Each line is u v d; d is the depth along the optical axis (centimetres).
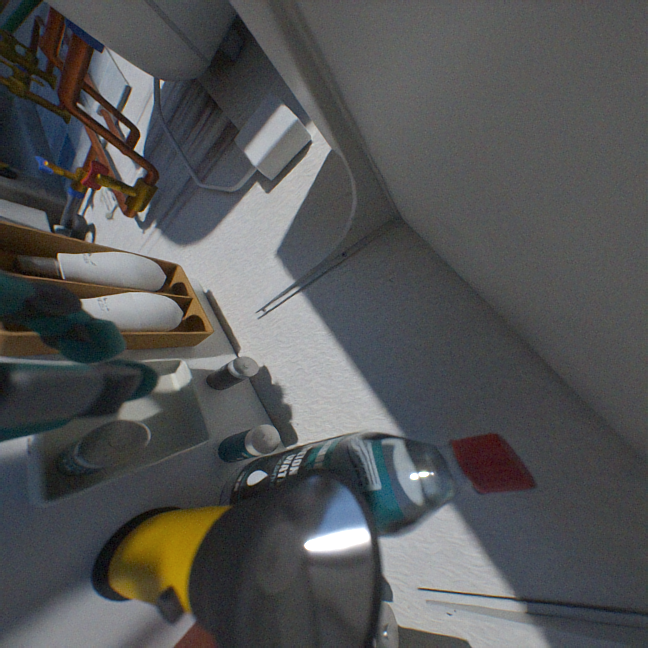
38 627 11.6
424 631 21.2
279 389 29.5
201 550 9.3
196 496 19.4
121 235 52.4
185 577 9.2
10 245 20.5
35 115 82.7
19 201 62.9
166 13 21.2
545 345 13.2
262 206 30.3
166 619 9.0
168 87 41.2
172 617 8.8
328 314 25.6
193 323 29.0
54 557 13.1
